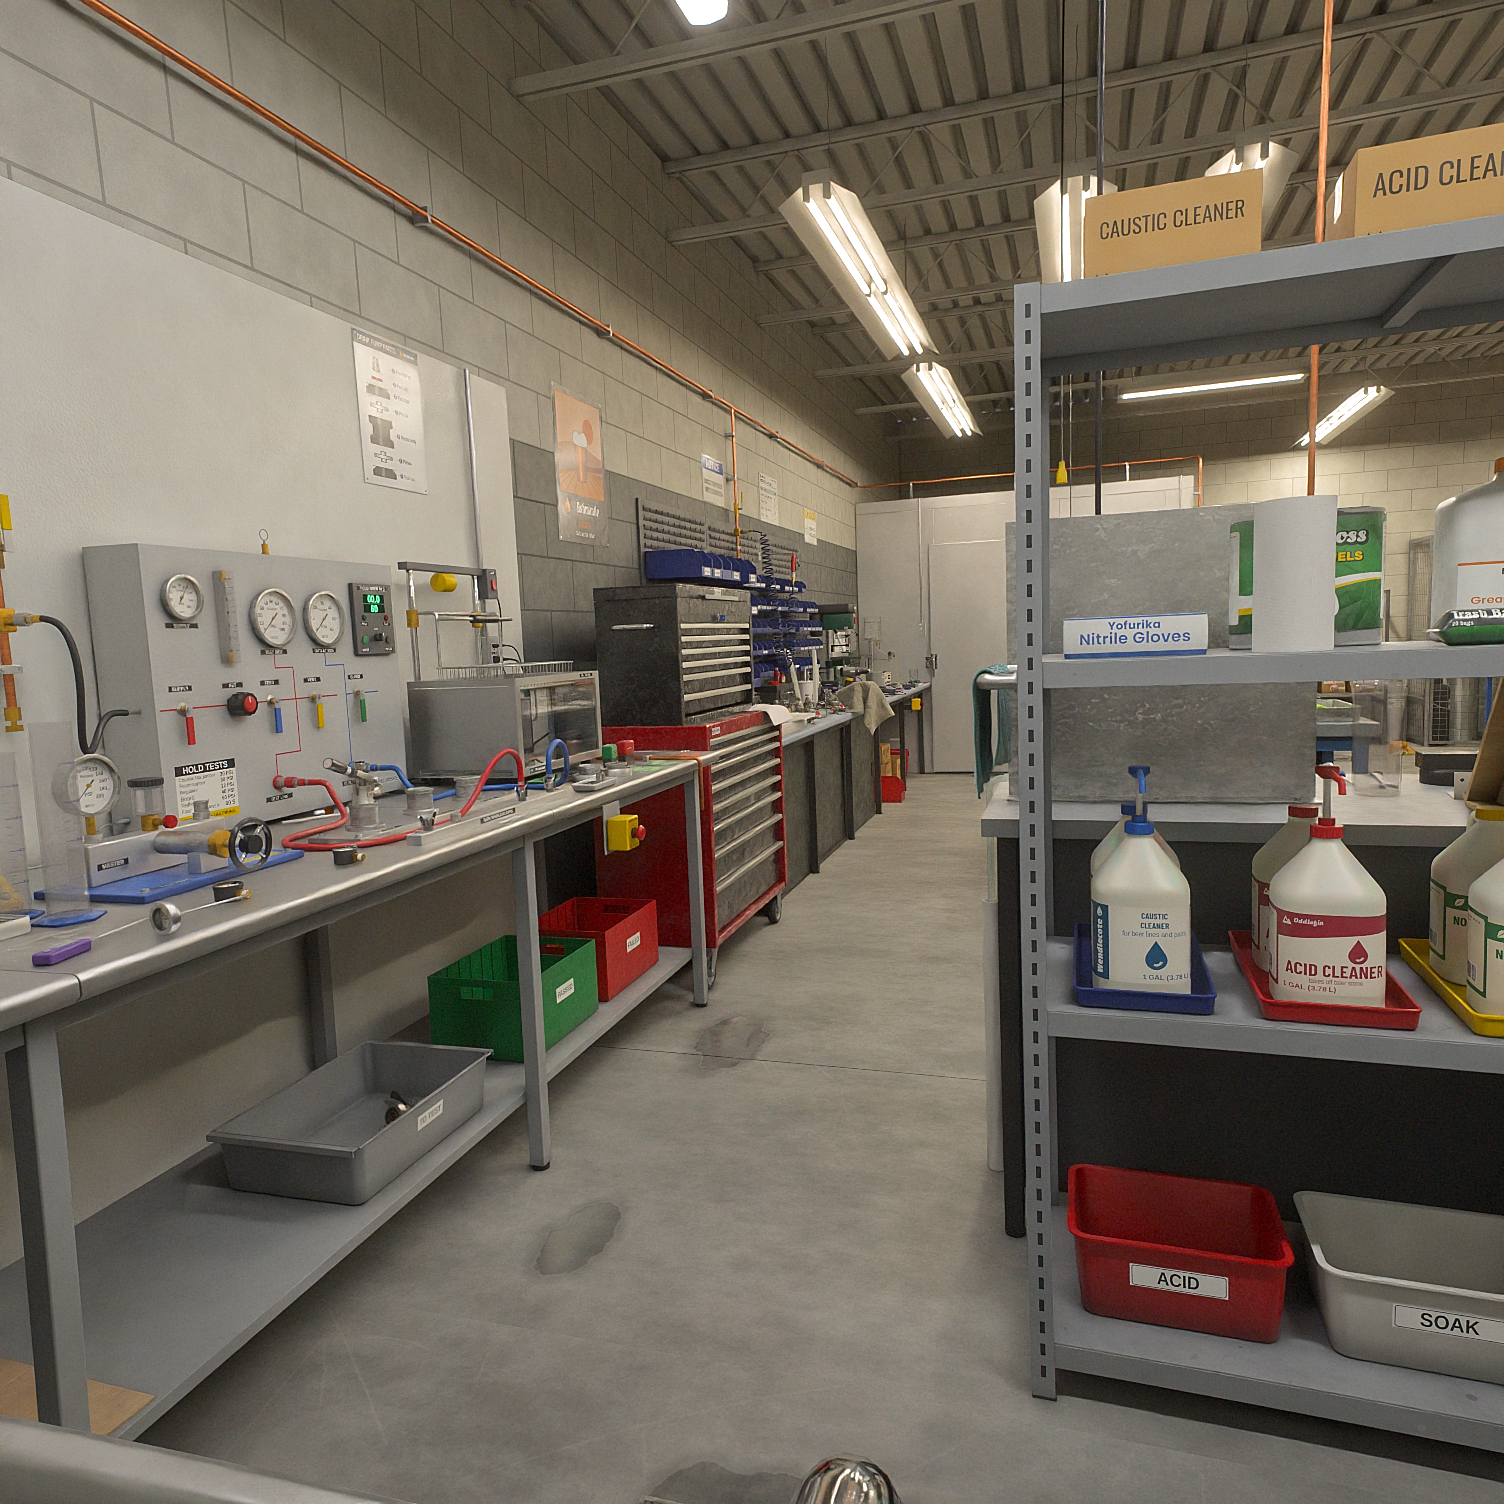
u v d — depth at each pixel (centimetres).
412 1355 197.1
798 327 767.3
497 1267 222.9
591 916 364.3
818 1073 312.5
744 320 644.8
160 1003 236.1
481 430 361.5
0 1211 203.1
